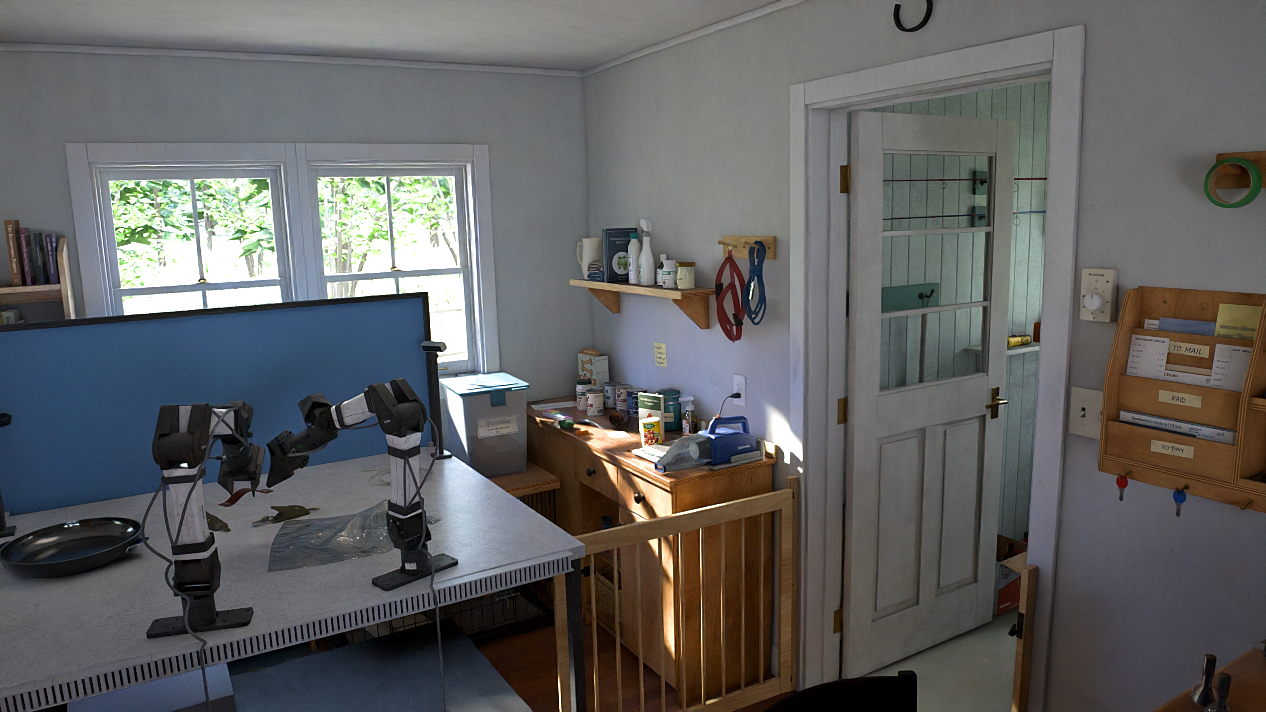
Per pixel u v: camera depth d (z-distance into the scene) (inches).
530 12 107.50
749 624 118.11
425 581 74.59
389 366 115.18
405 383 75.23
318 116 131.28
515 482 132.90
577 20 112.83
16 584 75.21
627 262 141.36
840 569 116.19
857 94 95.19
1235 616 66.06
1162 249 68.33
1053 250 76.32
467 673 107.37
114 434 98.57
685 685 106.00
